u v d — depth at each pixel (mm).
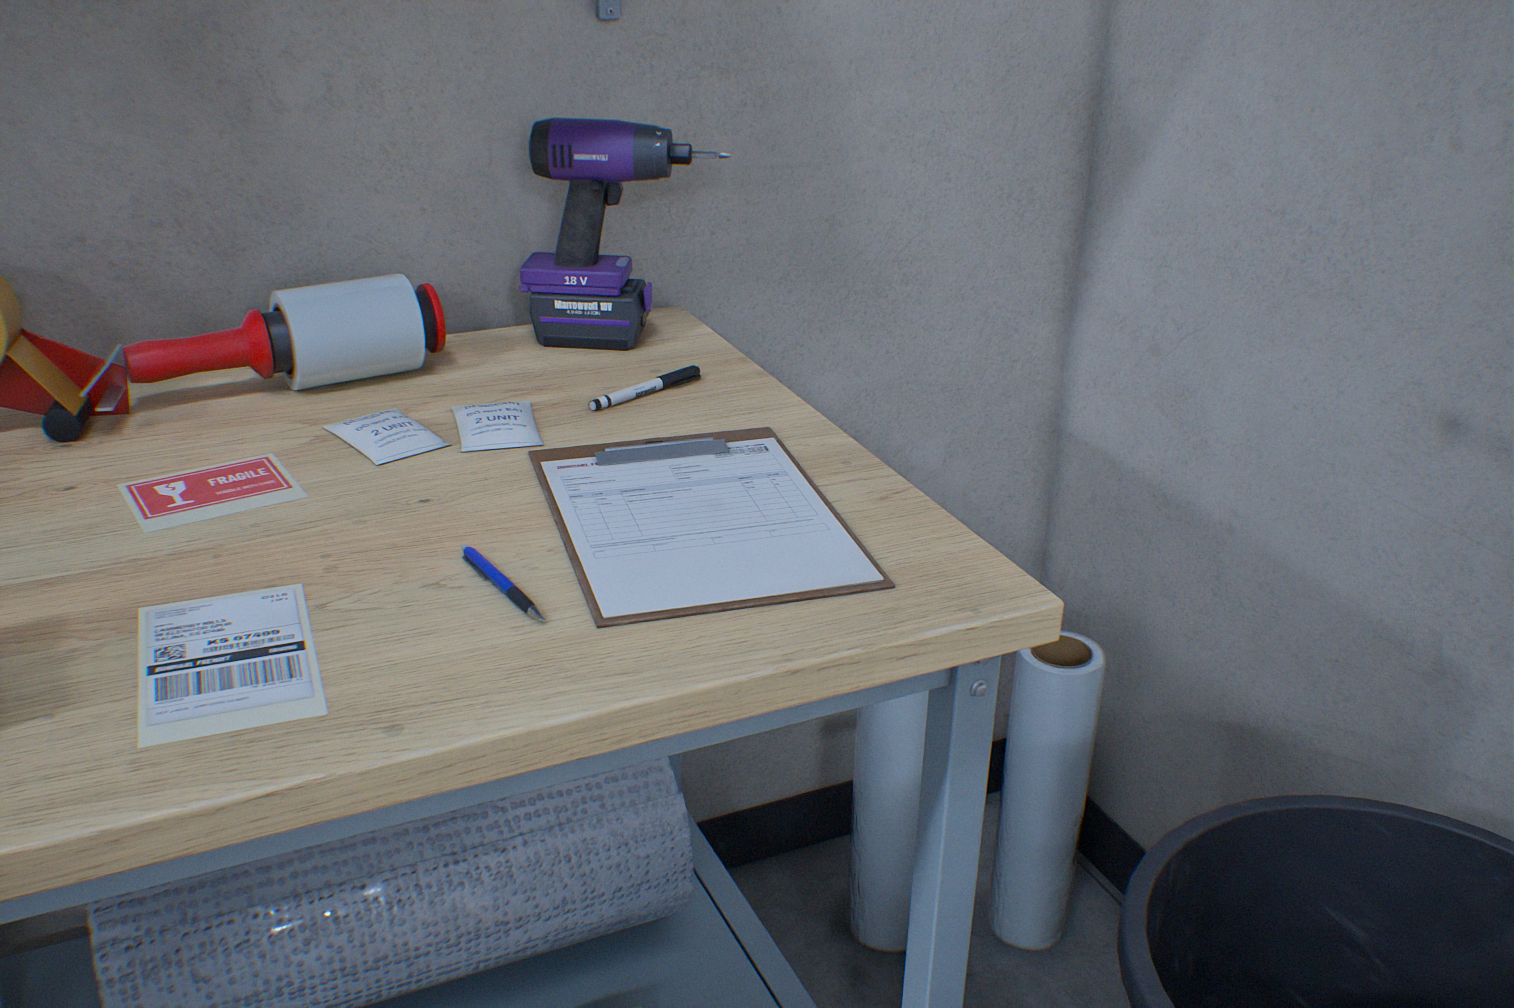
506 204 1598
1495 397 1405
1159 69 1757
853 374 1888
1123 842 2095
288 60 1444
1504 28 1329
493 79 1536
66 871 824
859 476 1271
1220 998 1421
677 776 1897
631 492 1224
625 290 1545
